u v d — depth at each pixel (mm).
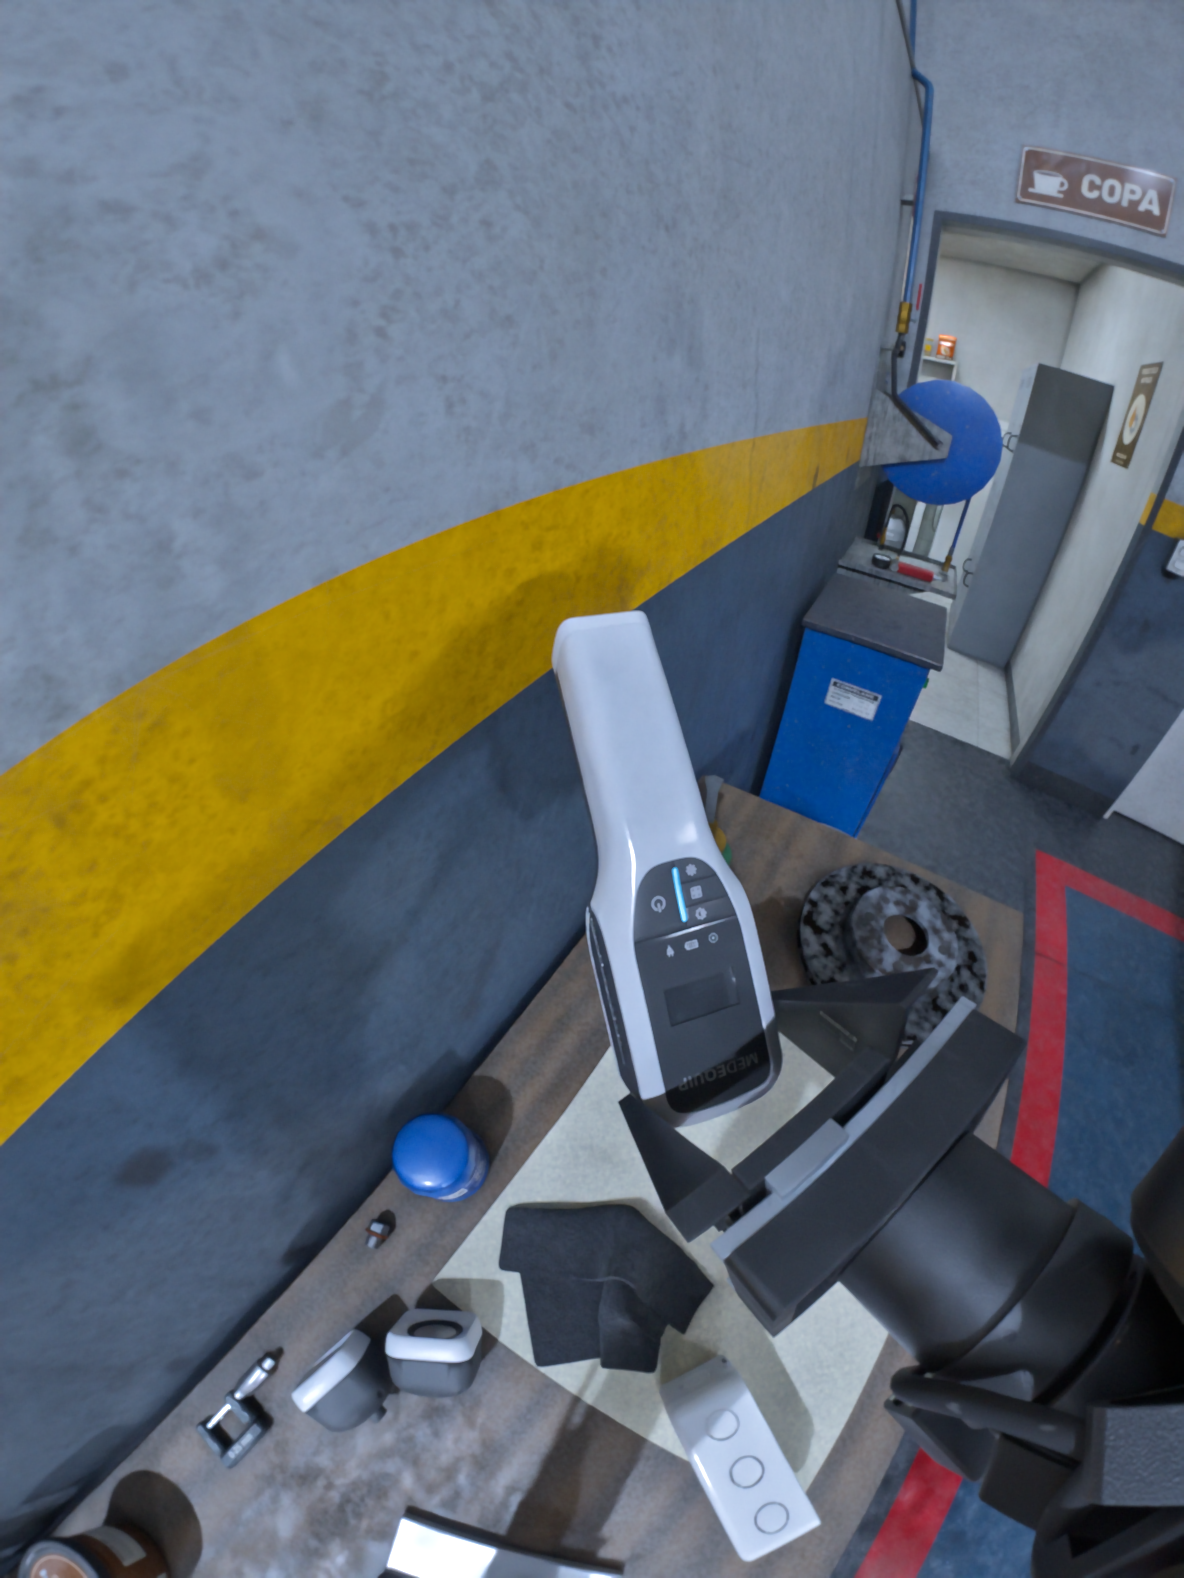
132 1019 178
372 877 288
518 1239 377
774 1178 102
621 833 201
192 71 56
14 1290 129
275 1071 268
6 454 83
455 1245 380
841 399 792
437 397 193
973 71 576
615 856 202
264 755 200
